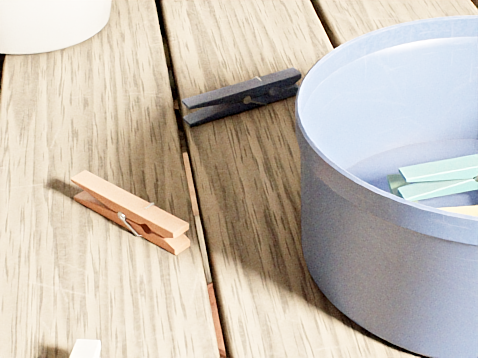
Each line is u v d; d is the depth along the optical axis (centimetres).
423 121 53.0
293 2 70.8
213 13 69.9
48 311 44.9
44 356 42.5
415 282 39.5
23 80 62.9
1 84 62.8
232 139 56.2
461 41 50.9
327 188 41.2
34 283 46.5
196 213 152.4
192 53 65.0
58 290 46.0
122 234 49.3
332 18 68.4
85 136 57.0
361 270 41.2
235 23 68.4
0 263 47.8
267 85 58.5
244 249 48.0
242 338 43.0
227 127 57.3
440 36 50.7
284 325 43.5
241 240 48.6
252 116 58.2
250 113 58.5
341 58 48.4
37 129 57.9
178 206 51.0
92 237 49.2
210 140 56.2
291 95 59.7
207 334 43.2
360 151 52.2
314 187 42.5
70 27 65.0
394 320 41.1
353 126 50.9
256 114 58.3
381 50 50.0
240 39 66.4
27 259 48.0
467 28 50.6
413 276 39.4
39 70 63.9
